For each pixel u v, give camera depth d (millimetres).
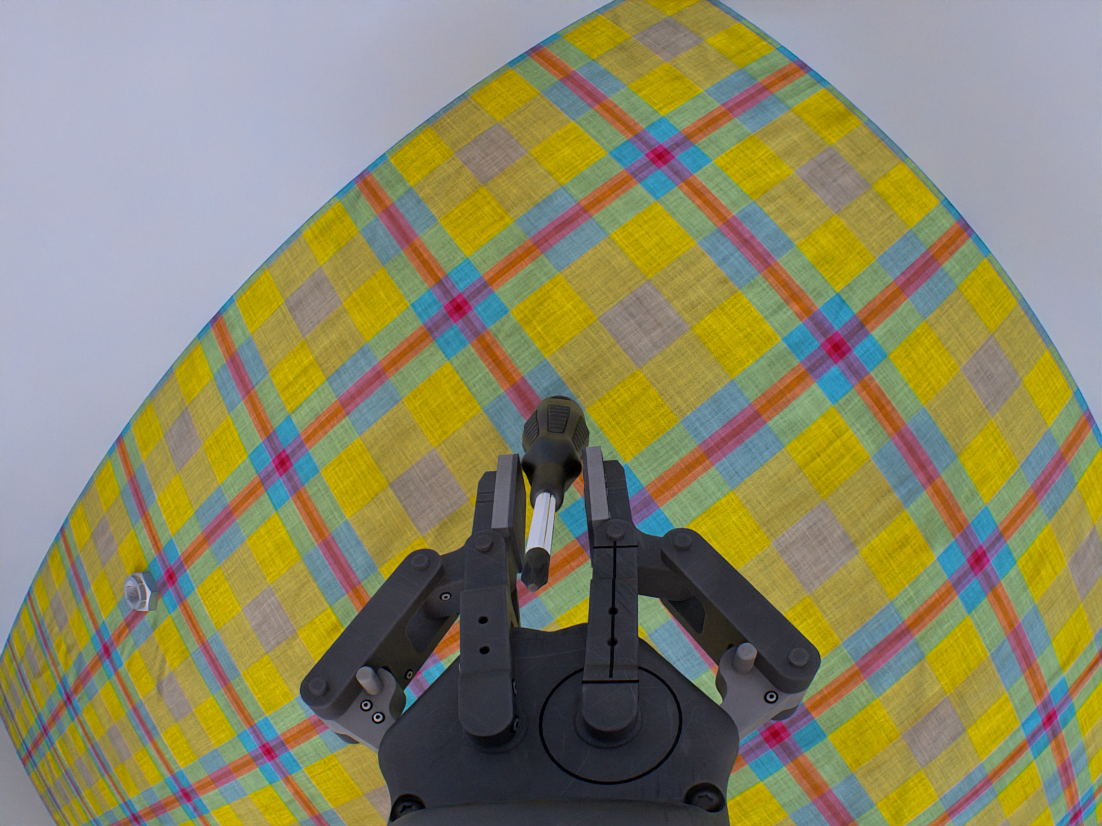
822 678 387
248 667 492
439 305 490
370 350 499
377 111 470
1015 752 325
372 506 481
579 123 486
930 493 387
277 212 497
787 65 452
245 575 503
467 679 119
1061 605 338
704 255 448
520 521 186
